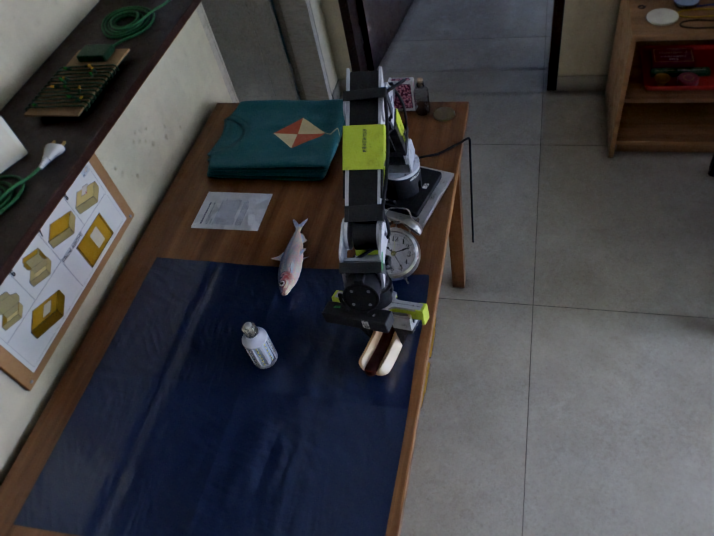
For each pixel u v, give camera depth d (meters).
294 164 1.517
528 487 1.710
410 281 1.281
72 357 1.319
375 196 1.002
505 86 2.879
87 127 1.022
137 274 1.418
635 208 2.288
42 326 1.215
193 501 1.051
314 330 1.239
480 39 3.161
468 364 1.982
